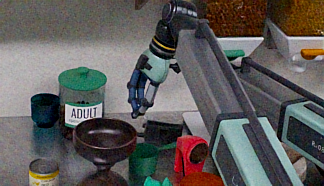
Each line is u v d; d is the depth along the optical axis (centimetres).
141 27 189.2
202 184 162.0
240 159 99.4
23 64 186.5
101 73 182.3
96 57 190.4
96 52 189.7
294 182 97.0
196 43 123.2
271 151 97.3
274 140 103.7
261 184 95.7
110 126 158.3
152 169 168.2
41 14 181.2
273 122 137.2
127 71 194.5
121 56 191.9
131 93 145.3
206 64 118.4
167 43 136.7
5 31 181.1
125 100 198.6
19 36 182.6
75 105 175.5
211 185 161.6
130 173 169.0
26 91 190.4
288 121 131.6
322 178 173.5
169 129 181.4
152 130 182.1
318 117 126.9
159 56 138.4
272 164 96.0
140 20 188.2
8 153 173.6
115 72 193.8
